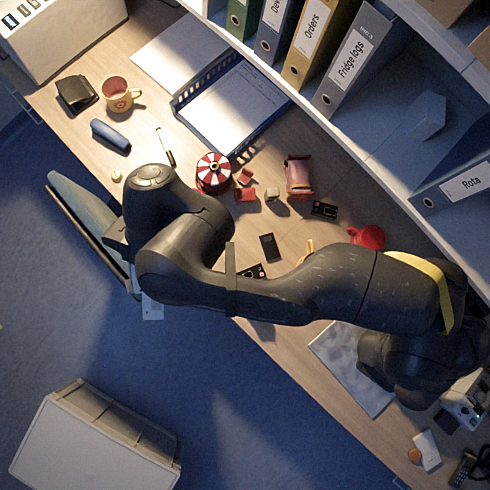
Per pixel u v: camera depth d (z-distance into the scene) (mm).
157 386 1839
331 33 626
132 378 1832
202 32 1274
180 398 1841
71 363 1811
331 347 1184
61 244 1883
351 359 1184
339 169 1274
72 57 1211
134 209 580
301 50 667
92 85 1233
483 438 1200
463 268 771
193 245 547
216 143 1236
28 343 1800
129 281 762
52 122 1203
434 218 779
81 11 1066
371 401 1172
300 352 1183
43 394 1774
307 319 521
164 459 1457
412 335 528
